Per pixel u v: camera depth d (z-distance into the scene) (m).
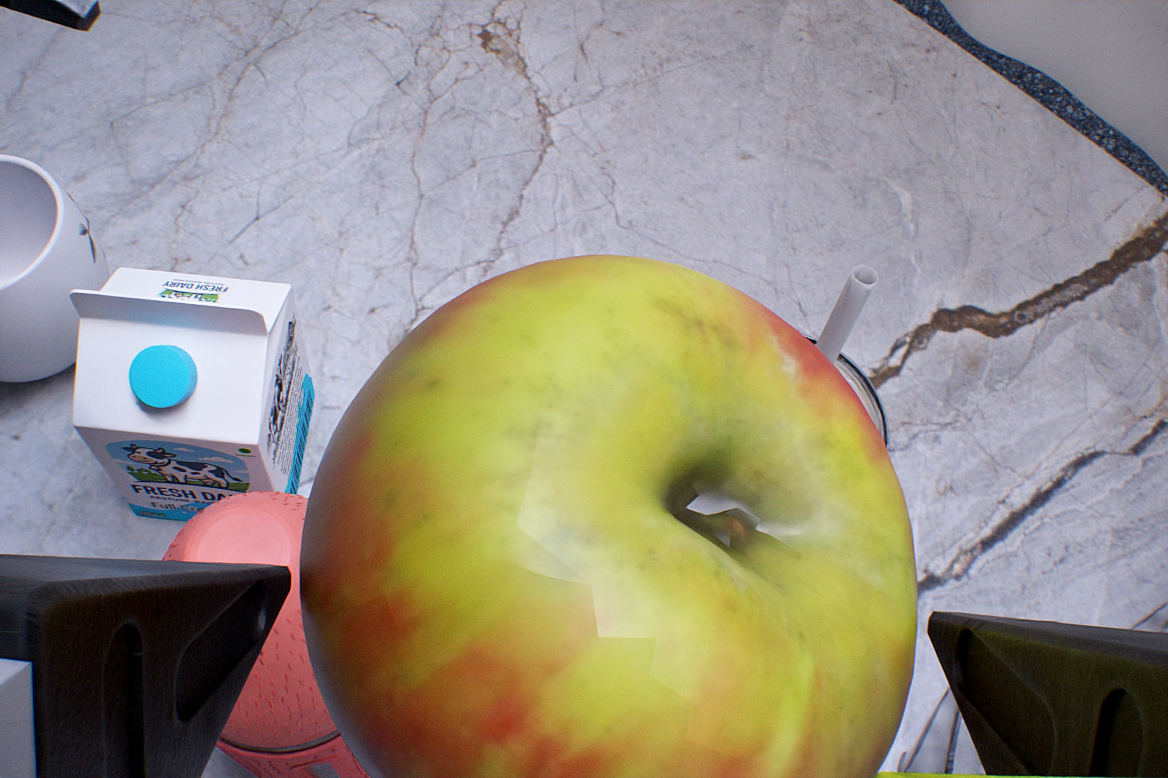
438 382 0.106
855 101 0.540
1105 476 0.453
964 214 0.514
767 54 0.548
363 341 0.437
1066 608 0.421
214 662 0.098
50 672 0.064
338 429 0.117
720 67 0.539
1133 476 0.455
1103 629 0.098
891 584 0.112
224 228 0.454
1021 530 0.435
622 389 0.104
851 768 0.103
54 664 0.064
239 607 0.105
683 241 0.482
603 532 0.096
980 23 0.569
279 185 0.468
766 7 0.566
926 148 0.532
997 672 0.102
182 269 0.441
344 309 0.443
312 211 0.464
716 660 0.093
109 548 0.381
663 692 0.091
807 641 0.101
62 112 0.472
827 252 0.491
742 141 0.516
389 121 0.493
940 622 0.117
